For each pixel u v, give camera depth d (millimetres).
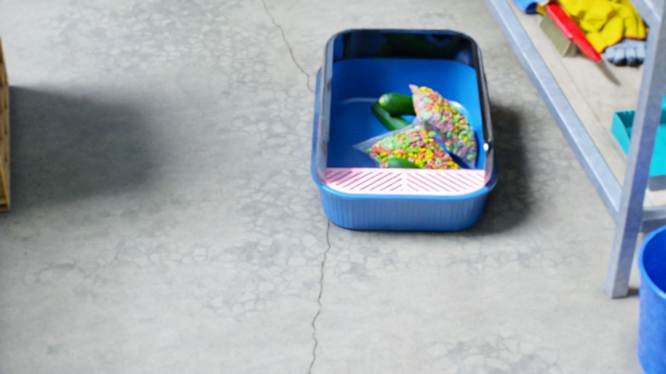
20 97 3178
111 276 2658
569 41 2933
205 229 2778
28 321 2552
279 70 3278
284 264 2689
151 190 2885
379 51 3099
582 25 3022
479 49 2975
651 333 2362
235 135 3053
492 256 2710
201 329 2535
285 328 2538
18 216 2811
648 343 2388
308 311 2576
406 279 2652
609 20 3046
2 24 3455
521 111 3134
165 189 2888
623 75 2895
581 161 2676
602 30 3039
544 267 2683
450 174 2743
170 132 3062
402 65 3119
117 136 3048
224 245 2736
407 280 2650
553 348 2496
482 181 2726
